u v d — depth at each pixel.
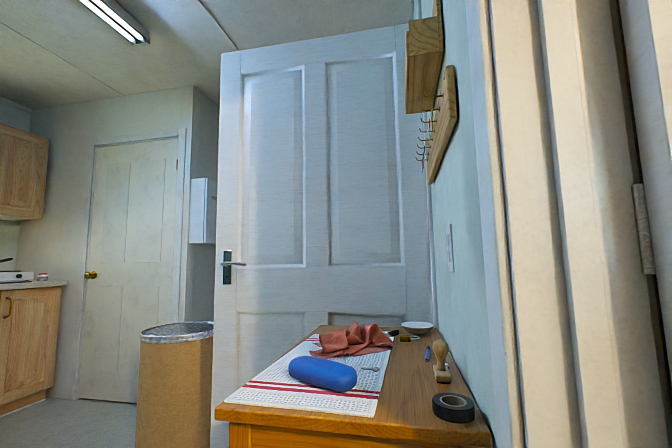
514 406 0.325
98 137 2.632
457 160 0.623
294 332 1.284
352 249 1.275
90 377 2.384
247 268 1.353
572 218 0.316
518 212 0.339
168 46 2.041
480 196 0.404
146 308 2.341
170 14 1.781
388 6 1.750
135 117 2.571
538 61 0.351
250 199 1.391
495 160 0.356
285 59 1.431
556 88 0.333
